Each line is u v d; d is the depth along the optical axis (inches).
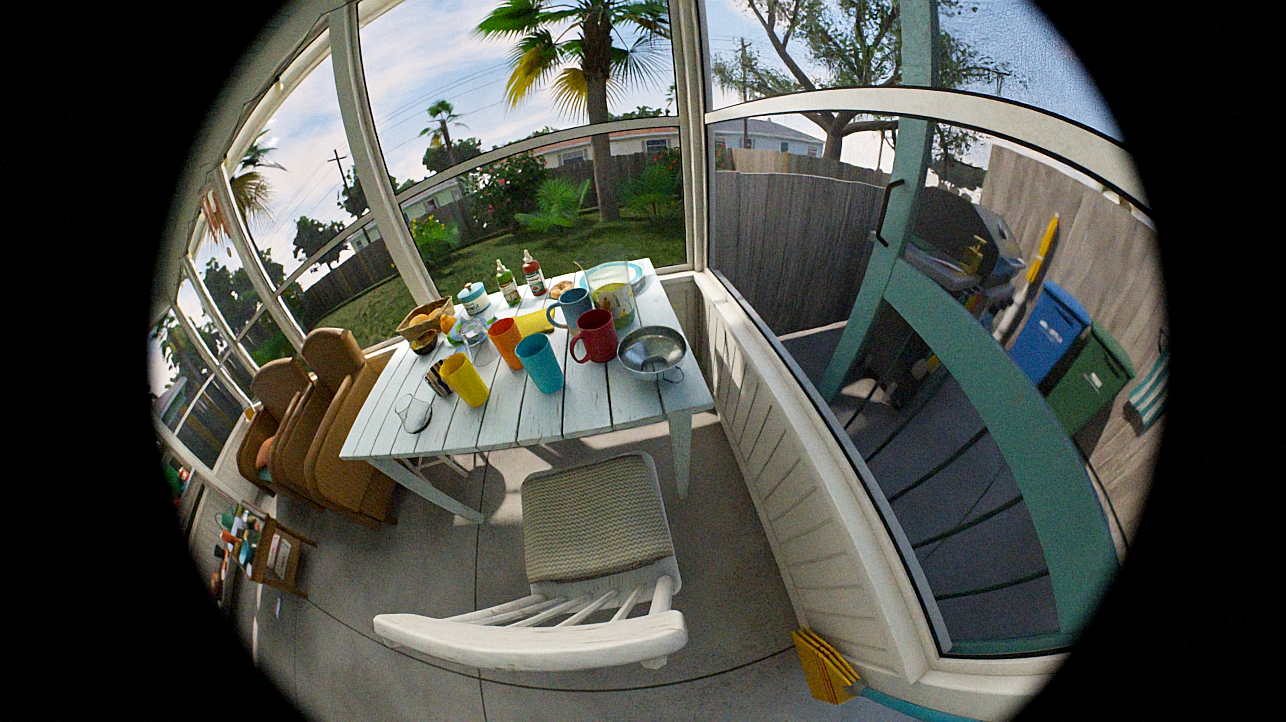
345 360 31.31
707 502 38.99
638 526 20.35
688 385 20.83
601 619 25.82
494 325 22.31
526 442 18.21
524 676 17.37
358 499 25.19
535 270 32.20
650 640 5.07
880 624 9.42
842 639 13.34
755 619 24.12
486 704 11.84
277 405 28.77
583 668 4.24
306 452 24.44
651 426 51.14
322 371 31.57
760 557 31.07
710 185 34.43
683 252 115.52
